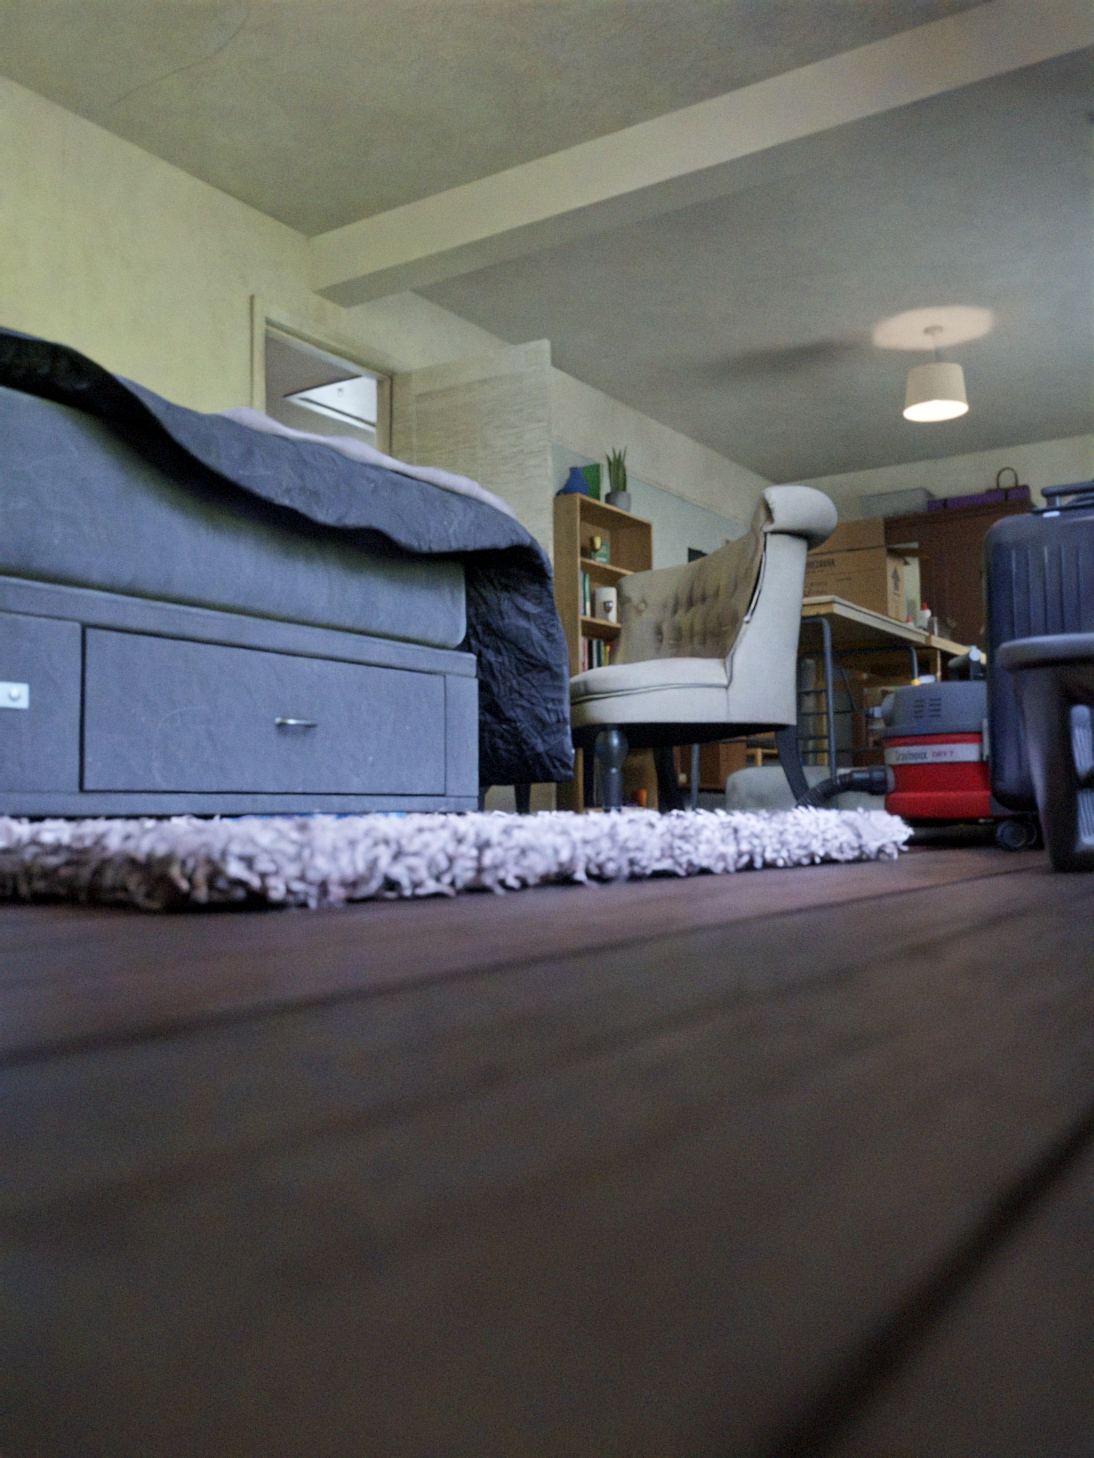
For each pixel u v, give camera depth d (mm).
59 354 1545
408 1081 329
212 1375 157
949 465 8703
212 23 3858
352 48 3991
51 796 1551
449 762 2220
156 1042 393
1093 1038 376
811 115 4094
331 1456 137
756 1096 306
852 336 6469
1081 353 6748
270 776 1857
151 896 918
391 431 5744
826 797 2641
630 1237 206
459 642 2290
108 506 1646
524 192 4707
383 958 610
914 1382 152
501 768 2307
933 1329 168
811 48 4018
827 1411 148
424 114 4372
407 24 3873
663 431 7912
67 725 1574
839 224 5229
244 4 3769
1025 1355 159
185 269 4724
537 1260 196
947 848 2181
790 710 3073
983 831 2243
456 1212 220
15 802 1509
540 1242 204
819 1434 146
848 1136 267
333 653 1984
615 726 2956
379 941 688
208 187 4839
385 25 3877
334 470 1935
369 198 4964
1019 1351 161
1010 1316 172
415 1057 360
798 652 5102
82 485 1614
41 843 1045
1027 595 1950
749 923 787
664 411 7649
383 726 2074
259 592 1864
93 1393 152
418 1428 142
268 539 1882
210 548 1787
